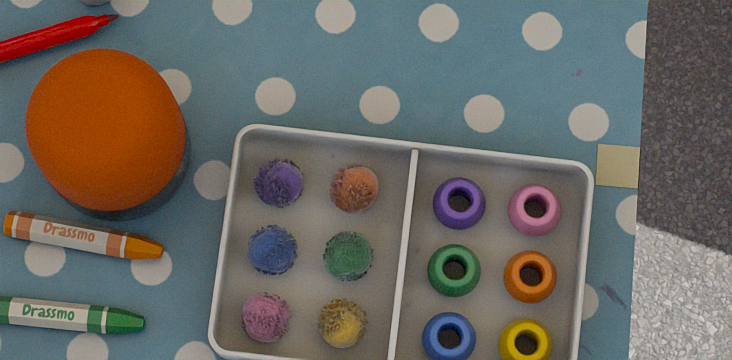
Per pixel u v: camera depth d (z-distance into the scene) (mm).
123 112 943
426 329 993
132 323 1003
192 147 1036
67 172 943
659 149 1766
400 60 1047
